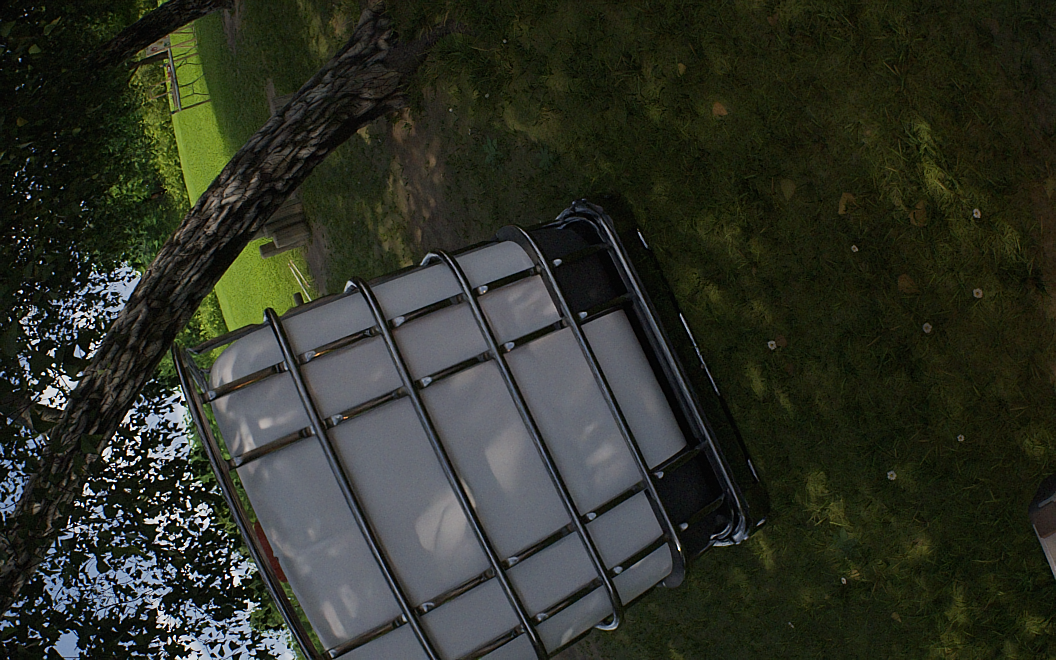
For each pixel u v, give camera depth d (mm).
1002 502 974
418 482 1282
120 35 5038
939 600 1170
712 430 1557
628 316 1689
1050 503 296
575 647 3460
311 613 1179
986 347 938
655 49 1364
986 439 984
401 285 1412
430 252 1491
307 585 1167
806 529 1512
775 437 1507
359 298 1371
